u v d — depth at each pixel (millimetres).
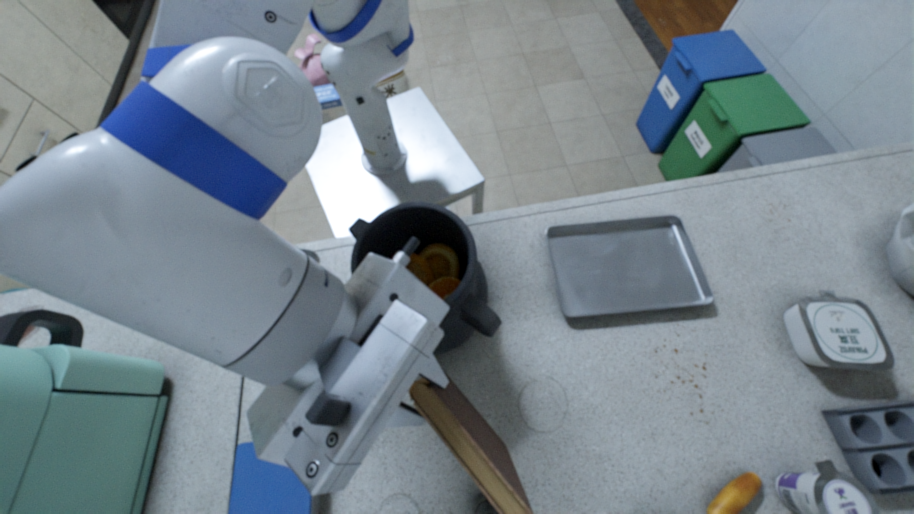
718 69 1335
